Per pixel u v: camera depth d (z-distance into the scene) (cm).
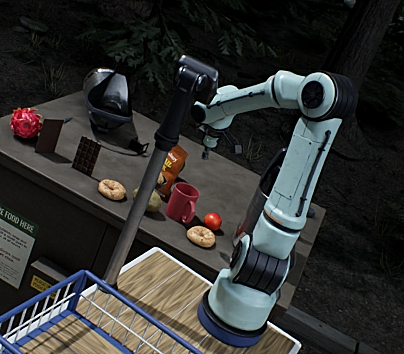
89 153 187.3
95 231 184.8
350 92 123.9
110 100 212.2
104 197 182.1
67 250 190.6
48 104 225.8
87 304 134.1
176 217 185.5
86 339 122.9
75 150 201.6
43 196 187.1
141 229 174.9
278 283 135.1
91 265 189.4
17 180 188.5
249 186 230.6
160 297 146.2
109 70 232.7
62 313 127.1
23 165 181.5
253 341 142.2
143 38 466.0
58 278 188.0
